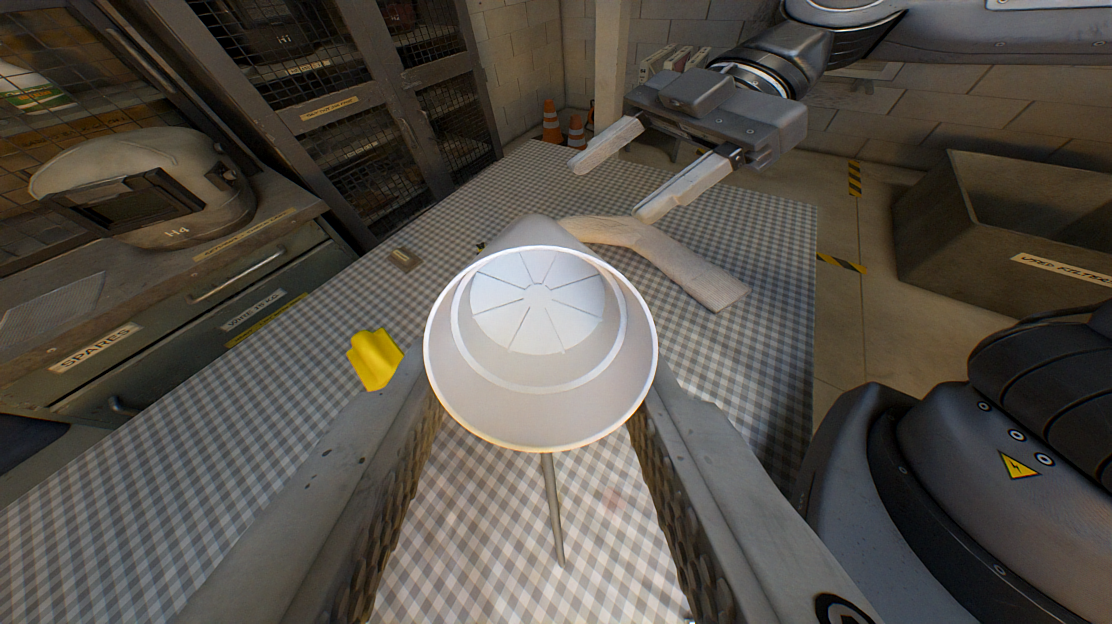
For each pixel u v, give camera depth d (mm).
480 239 822
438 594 361
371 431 58
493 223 868
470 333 94
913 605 241
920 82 1669
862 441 320
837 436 328
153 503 444
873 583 250
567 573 366
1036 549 216
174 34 693
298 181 1065
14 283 666
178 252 707
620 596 350
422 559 383
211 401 548
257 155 1227
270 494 442
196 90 1022
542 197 947
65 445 713
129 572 392
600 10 1149
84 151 578
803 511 302
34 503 454
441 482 439
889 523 275
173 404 549
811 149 2162
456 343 86
